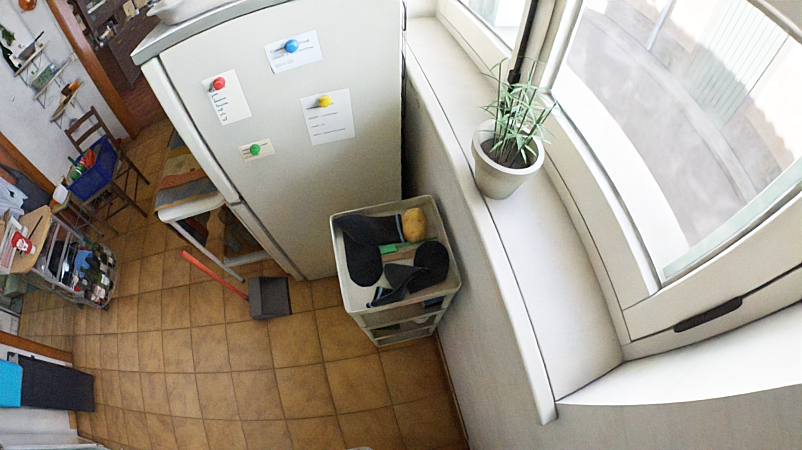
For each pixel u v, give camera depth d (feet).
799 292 0.276
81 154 3.506
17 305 3.171
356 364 4.183
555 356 1.220
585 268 1.432
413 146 3.198
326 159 2.477
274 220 3.013
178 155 2.954
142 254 4.775
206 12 1.088
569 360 1.207
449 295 2.406
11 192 1.976
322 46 1.570
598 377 1.155
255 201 2.657
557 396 1.125
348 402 3.889
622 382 0.888
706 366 0.486
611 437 0.692
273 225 3.086
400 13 1.503
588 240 1.439
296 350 4.224
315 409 3.793
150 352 3.817
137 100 7.762
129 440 2.744
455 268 2.264
